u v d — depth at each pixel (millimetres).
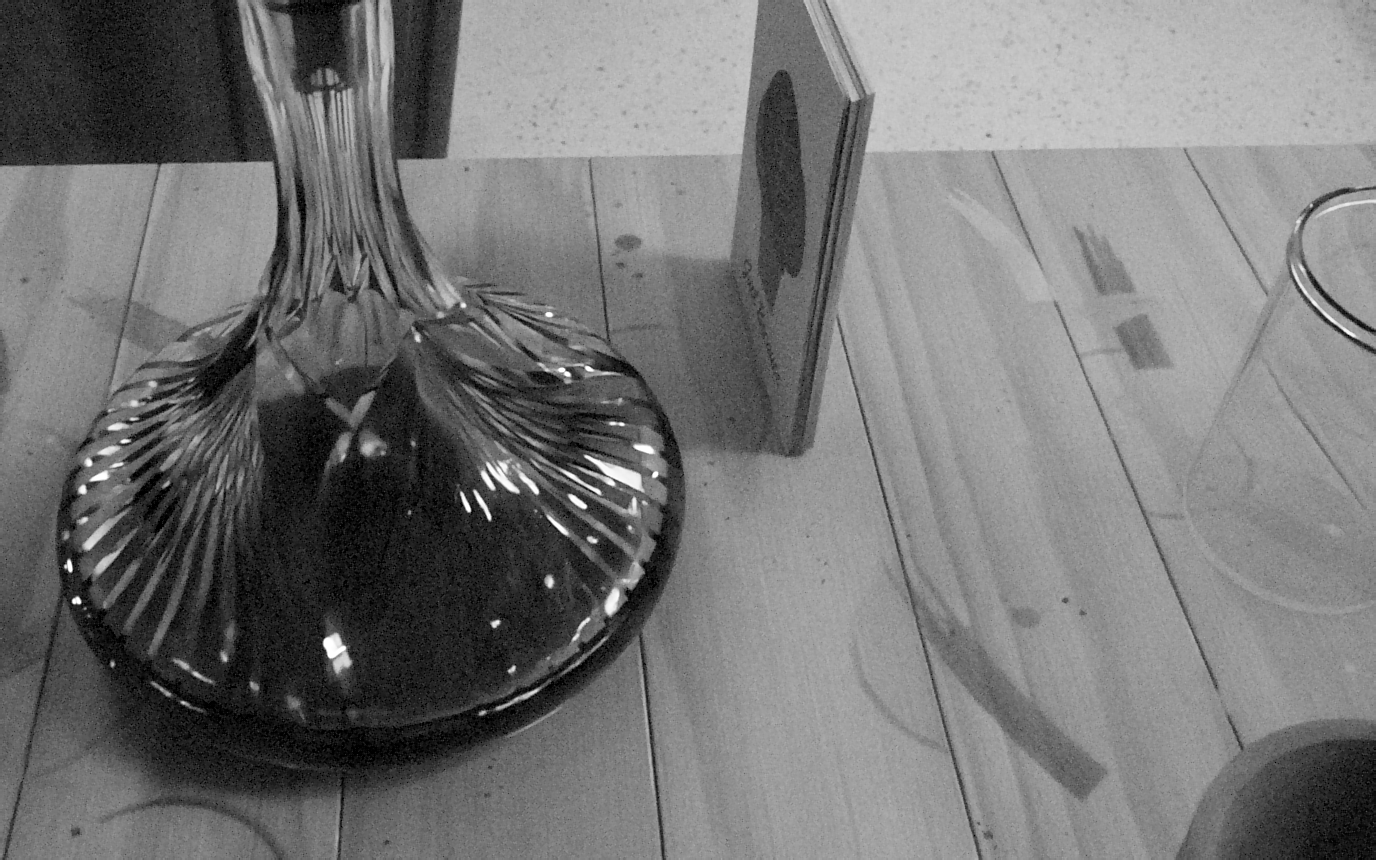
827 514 497
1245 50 2166
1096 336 567
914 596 475
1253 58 2152
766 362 533
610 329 554
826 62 422
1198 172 647
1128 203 627
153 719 428
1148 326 573
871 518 497
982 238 605
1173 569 489
